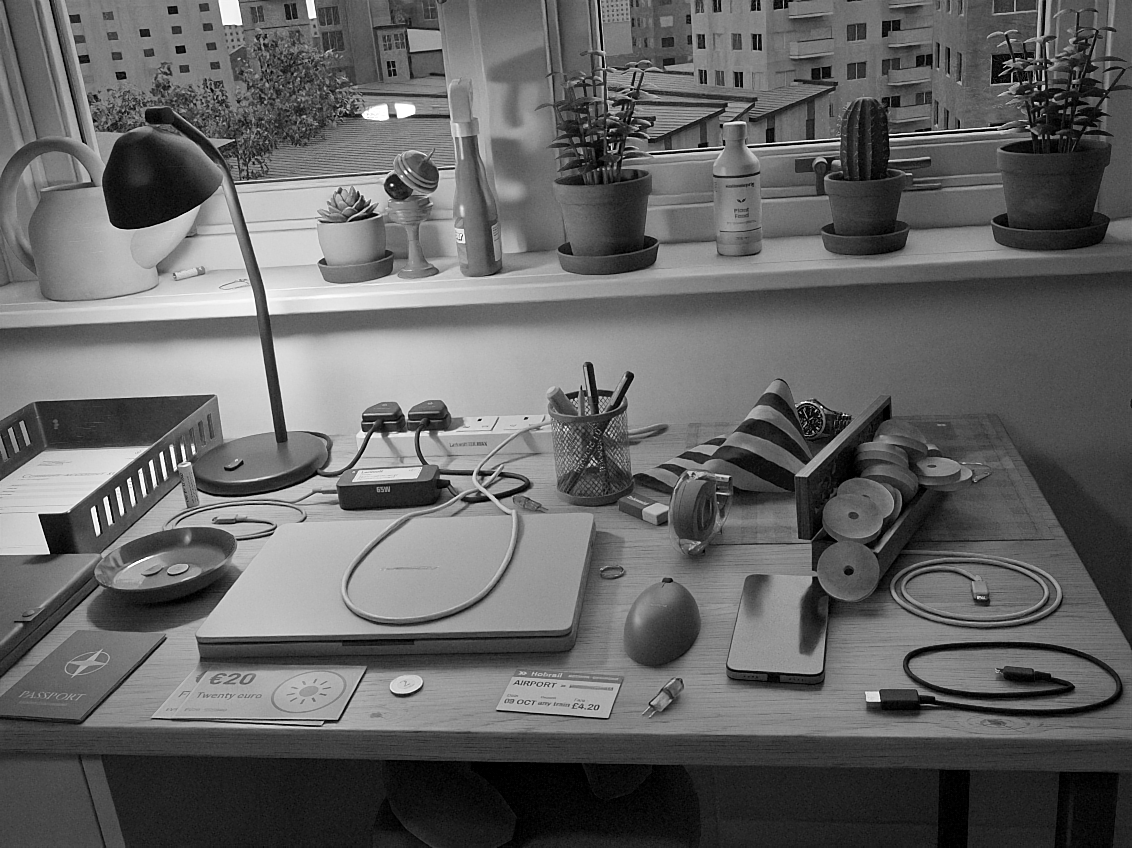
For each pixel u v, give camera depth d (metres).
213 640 0.939
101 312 1.404
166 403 1.430
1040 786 1.501
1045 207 1.235
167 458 1.292
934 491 1.076
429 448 1.328
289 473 1.280
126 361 1.474
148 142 1.125
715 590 0.978
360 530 1.107
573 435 1.216
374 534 1.096
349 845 1.421
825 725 0.789
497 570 1.003
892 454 1.032
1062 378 1.308
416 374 1.422
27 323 1.425
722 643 0.899
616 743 0.802
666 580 0.936
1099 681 0.808
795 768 1.546
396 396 1.437
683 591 0.926
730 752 0.791
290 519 1.199
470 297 1.329
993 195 1.379
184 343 1.453
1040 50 1.372
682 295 1.337
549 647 0.906
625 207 1.303
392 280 1.395
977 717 0.783
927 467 1.056
